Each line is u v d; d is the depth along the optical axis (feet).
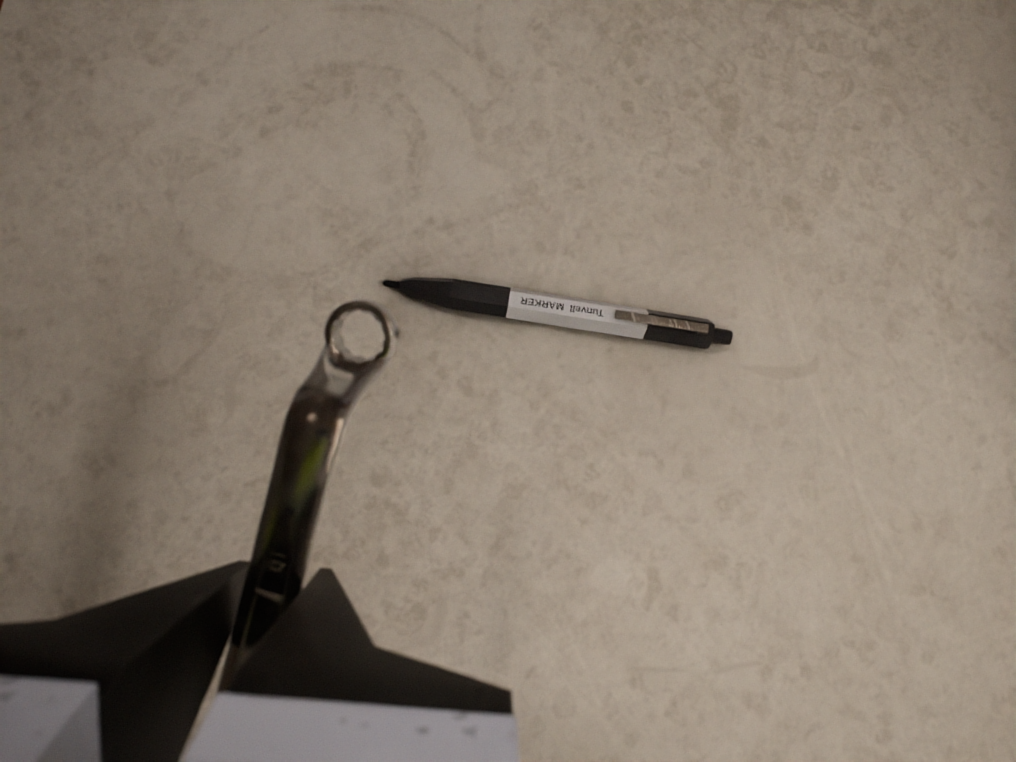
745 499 0.918
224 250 0.923
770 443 0.933
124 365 0.889
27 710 0.277
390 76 0.981
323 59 0.978
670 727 0.864
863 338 0.967
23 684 0.290
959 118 1.034
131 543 0.855
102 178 0.927
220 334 0.904
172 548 0.857
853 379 0.956
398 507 0.884
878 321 0.972
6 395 0.873
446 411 0.909
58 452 0.866
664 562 0.897
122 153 0.935
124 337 0.895
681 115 1.003
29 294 0.895
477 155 0.970
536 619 0.874
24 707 0.279
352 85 0.974
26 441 0.865
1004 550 0.932
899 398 0.956
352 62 0.980
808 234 0.986
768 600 0.898
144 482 0.867
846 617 0.902
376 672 0.336
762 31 1.035
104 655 0.324
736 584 0.899
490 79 0.991
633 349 0.941
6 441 0.864
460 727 0.295
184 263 0.916
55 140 0.931
